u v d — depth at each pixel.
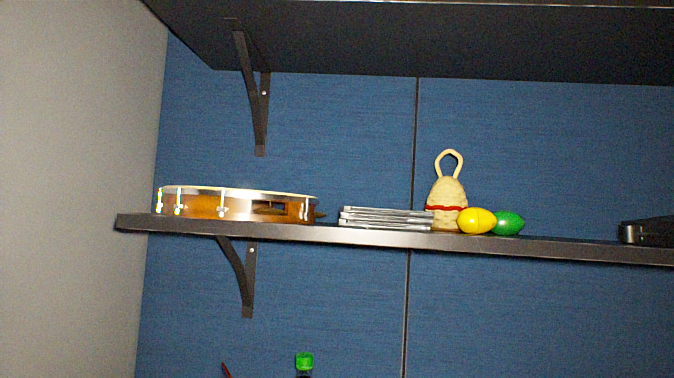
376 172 0.735
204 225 0.481
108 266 0.636
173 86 0.777
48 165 0.502
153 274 0.749
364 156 0.739
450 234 0.461
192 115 0.769
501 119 0.726
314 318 0.721
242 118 0.761
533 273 0.700
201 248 0.746
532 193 0.711
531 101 0.725
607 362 0.680
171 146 0.767
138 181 0.708
